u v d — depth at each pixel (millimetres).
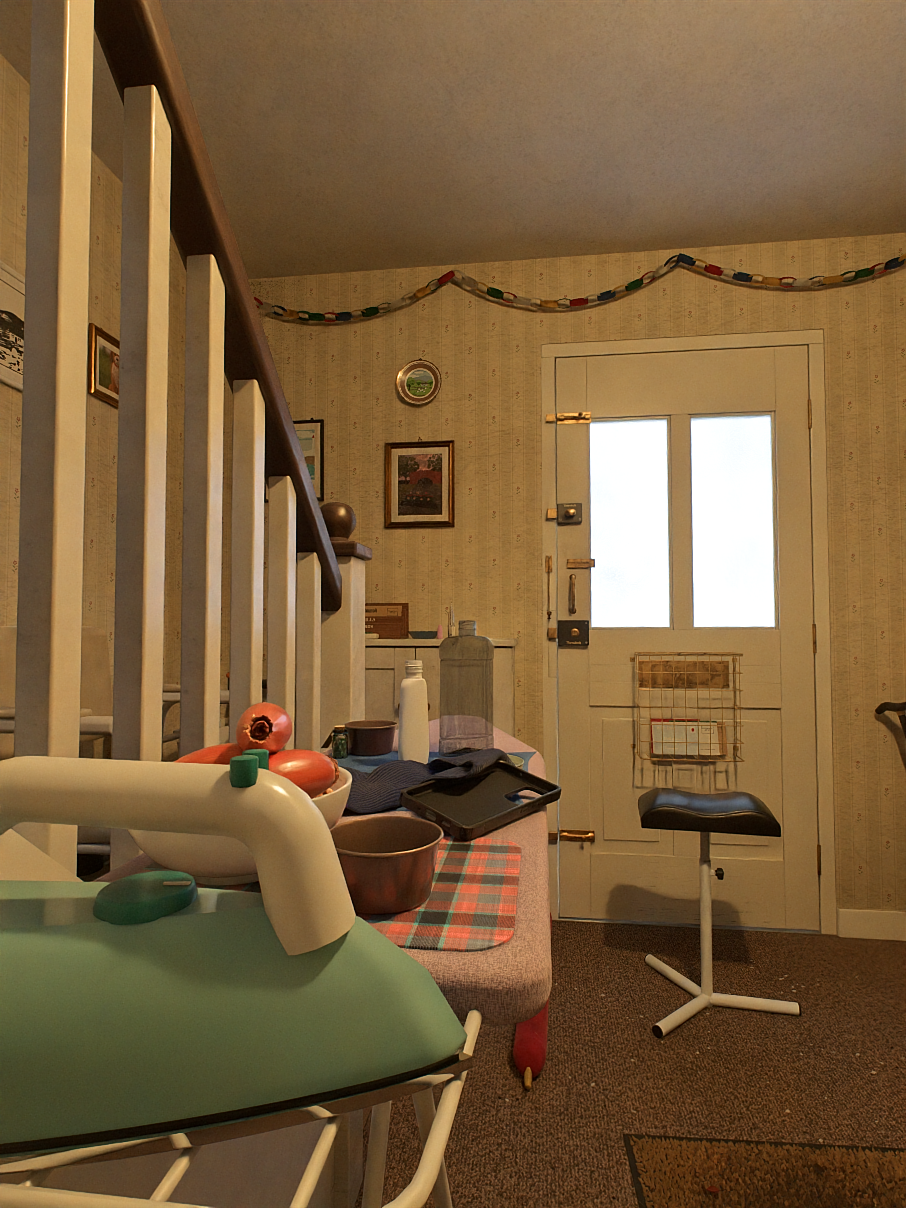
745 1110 1373
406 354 2405
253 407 829
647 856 2238
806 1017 1700
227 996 257
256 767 280
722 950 2053
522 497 2333
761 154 1838
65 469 497
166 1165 622
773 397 2241
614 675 2274
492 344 2366
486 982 333
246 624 820
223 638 2453
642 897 2235
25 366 494
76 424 509
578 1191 1176
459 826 532
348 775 503
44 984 247
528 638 2312
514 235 2216
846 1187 1177
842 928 2136
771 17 1425
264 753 294
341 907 278
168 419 2189
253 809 272
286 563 934
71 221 505
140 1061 244
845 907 2148
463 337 2381
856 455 2198
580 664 2289
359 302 2435
